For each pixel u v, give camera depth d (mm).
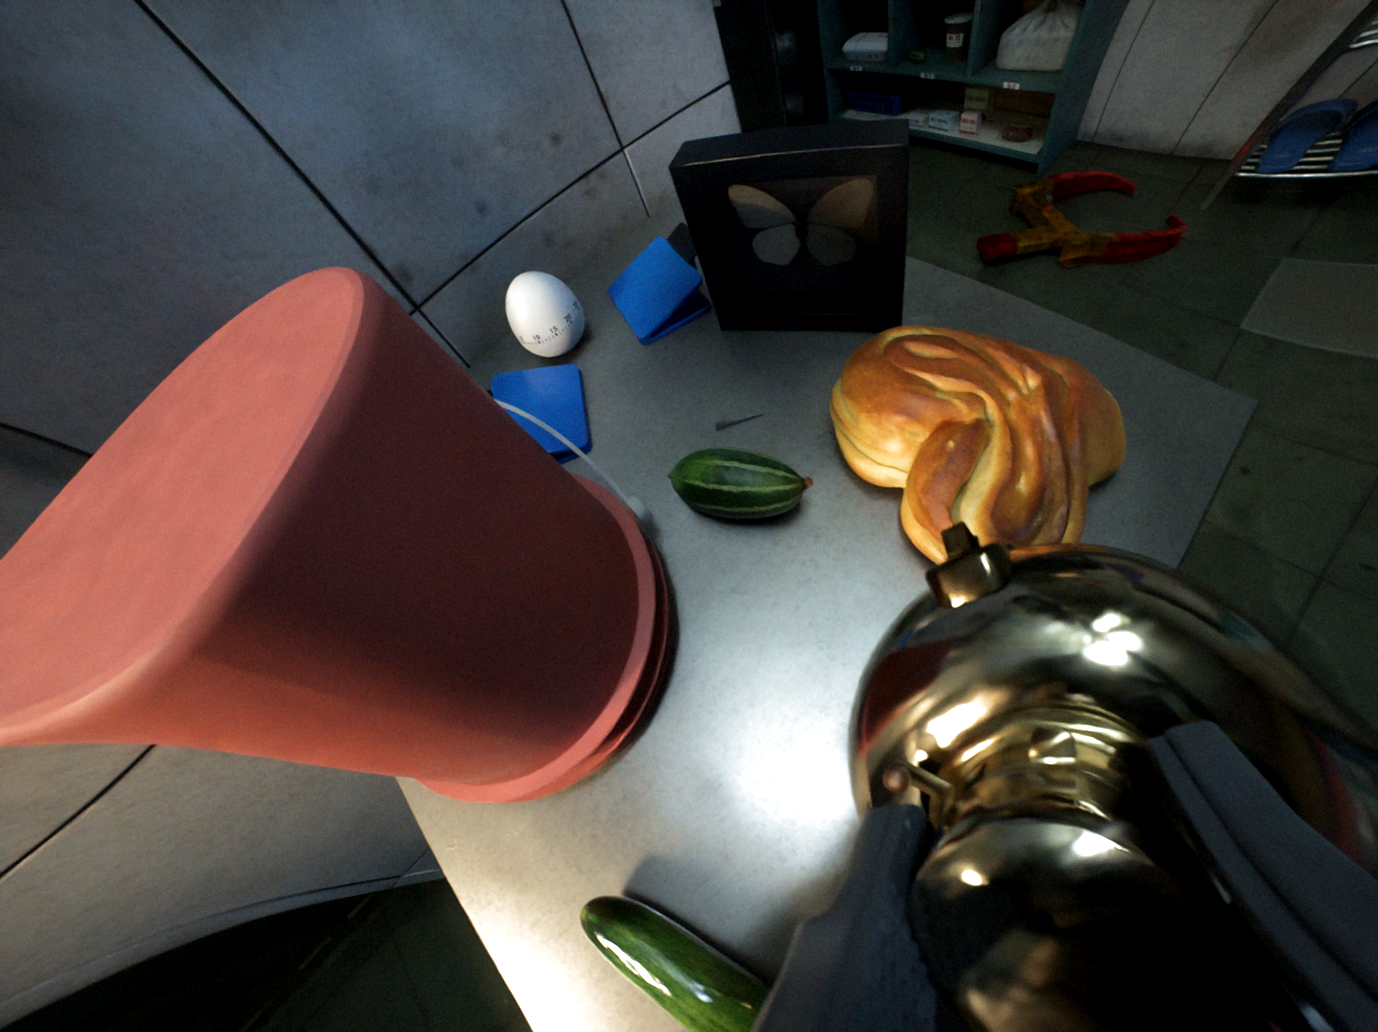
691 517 290
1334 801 70
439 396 129
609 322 399
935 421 226
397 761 146
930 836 98
